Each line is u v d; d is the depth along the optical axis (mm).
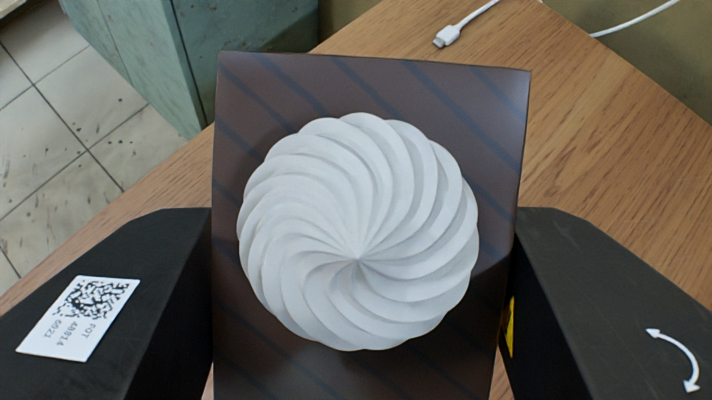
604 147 375
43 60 1351
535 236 91
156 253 87
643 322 70
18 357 64
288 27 1026
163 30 816
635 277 79
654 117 391
